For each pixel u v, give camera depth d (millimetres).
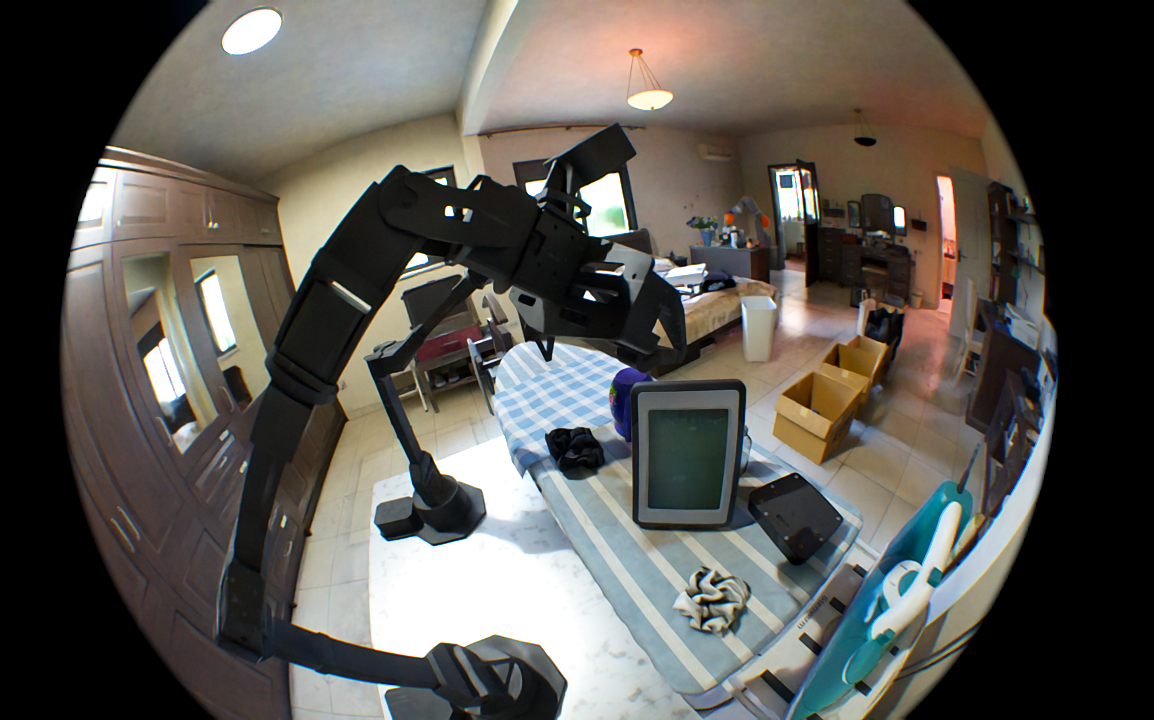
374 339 2844
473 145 2500
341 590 1075
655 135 4098
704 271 2902
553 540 593
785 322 2985
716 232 4065
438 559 574
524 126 3401
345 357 127
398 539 631
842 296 3346
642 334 141
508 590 492
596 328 150
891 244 2625
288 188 1984
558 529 619
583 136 3726
